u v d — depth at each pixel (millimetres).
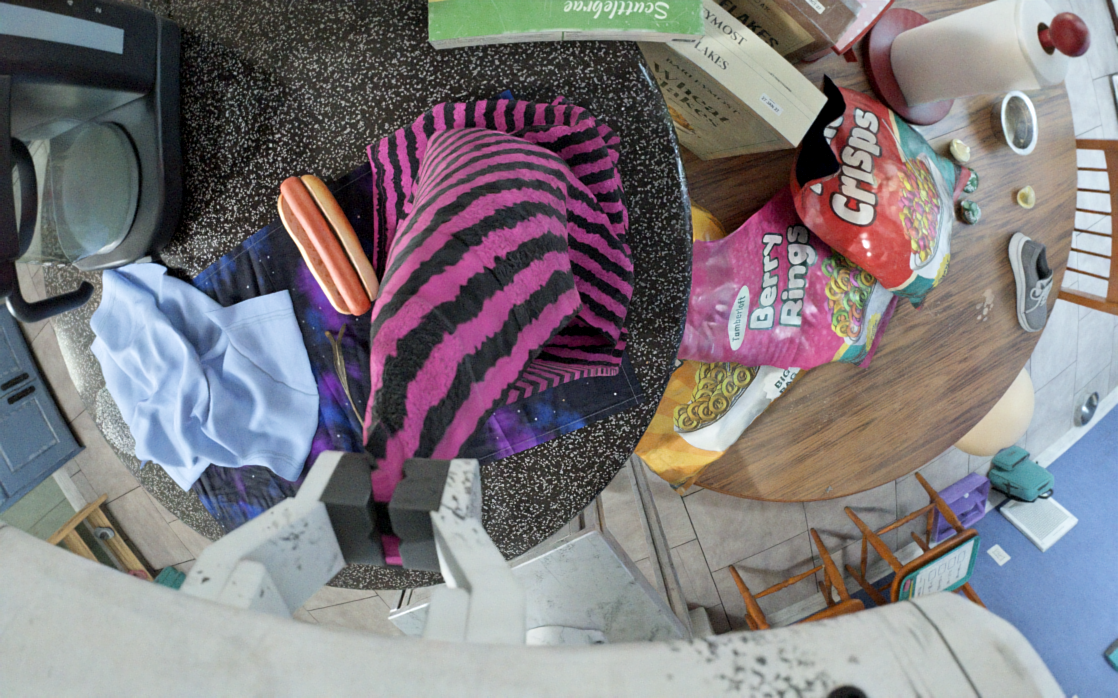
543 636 678
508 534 491
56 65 183
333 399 439
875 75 585
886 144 582
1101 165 1271
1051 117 593
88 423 1646
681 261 402
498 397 140
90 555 1560
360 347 422
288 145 363
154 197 331
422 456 104
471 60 346
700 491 1737
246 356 410
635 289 409
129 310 396
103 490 1773
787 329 624
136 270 387
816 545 1740
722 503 1759
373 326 126
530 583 661
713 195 674
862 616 51
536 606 678
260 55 334
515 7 310
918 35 498
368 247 393
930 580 1383
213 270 395
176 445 435
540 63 348
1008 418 960
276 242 389
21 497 1299
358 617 1968
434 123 340
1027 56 323
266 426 433
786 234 660
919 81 536
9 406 1278
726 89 373
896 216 556
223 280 399
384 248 390
